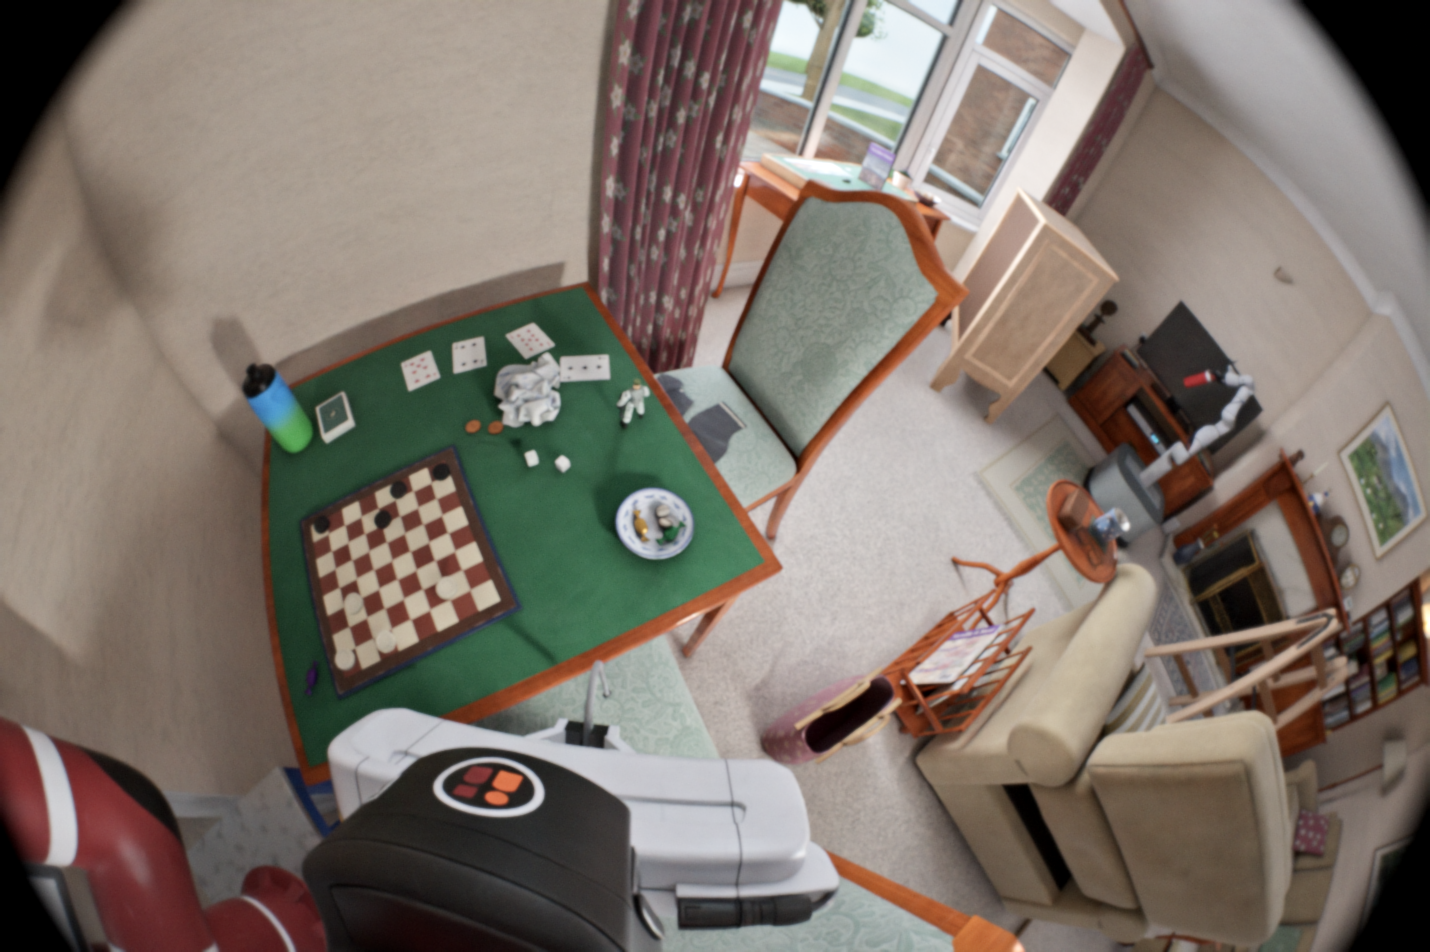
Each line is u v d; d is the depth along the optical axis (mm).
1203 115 770
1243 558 1406
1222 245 1192
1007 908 850
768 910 103
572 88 621
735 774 173
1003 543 1679
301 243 546
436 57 419
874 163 1459
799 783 1096
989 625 1223
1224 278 1287
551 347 778
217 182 307
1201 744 344
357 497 555
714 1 489
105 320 215
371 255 683
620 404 663
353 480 569
